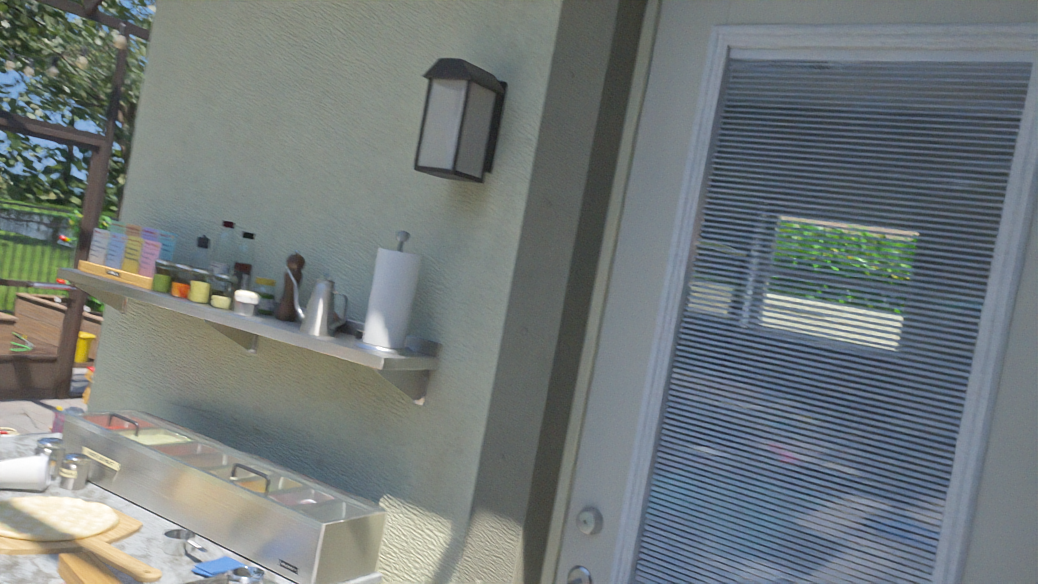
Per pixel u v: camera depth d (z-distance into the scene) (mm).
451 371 2158
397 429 2234
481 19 2193
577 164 1989
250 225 2591
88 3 6759
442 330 2182
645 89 2075
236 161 2646
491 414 2061
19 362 6807
